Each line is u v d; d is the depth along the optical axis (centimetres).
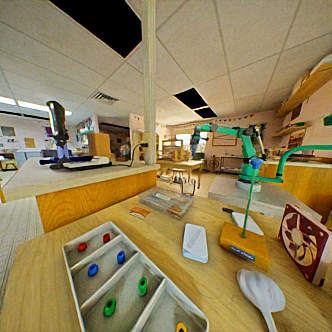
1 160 416.8
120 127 624.9
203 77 183.1
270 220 39.0
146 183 68.6
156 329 14.9
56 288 19.4
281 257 25.5
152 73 61.6
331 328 15.4
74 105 309.6
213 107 312.6
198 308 15.5
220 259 24.9
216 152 442.6
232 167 413.0
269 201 53.4
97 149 84.6
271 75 176.3
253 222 35.7
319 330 15.2
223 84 202.0
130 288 19.2
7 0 89.9
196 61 150.1
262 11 95.1
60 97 261.6
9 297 18.2
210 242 29.4
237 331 15.0
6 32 115.0
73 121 495.6
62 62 154.4
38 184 31.0
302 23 103.8
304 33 112.6
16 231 120.8
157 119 446.0
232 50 132.8
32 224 132.1
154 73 62.9
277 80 188.7
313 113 172.7
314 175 117.7
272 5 91.1
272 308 15.2
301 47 127.9
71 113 381.4
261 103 281.9
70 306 17.2
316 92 173.4
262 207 51.8
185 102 282.2
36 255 25.3
